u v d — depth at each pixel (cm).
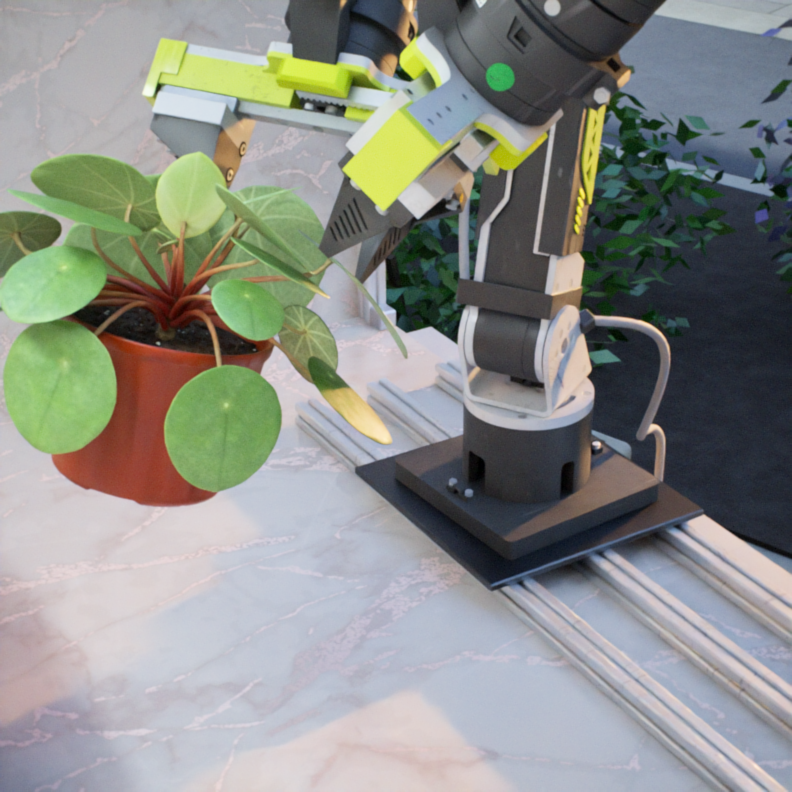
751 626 111.8
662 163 268.3
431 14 64.8
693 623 108.9
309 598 115.0
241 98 83.2
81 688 106.2
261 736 101.9
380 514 124.7
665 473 256.7
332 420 133.7
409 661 108.6
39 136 131.9
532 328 111.8
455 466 122.8
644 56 545.1
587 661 106.1
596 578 115.7
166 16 133.4
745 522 244.1
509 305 111.8
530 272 111.5
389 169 59.0
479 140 63.8
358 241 68.1
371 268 80.0
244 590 115.9
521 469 116.8
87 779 98.6
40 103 130.8
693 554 116.7
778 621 110.9
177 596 115.3
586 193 111.2
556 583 116.5
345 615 113.2
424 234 221.2
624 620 112.5
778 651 109.4
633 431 268.6
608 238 341.0
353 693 105.6
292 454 132.8
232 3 136.0
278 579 117.1
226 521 123.9
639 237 281.6
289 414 138.7
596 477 121.3
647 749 100.7
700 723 99.7
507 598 113.4
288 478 129.4
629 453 230.6
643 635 111.0
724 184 368.3
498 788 97.7
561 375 114.5
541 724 102.8
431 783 98.1
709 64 536.6
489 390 117.8
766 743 101.2
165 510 125.3
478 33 63.1
